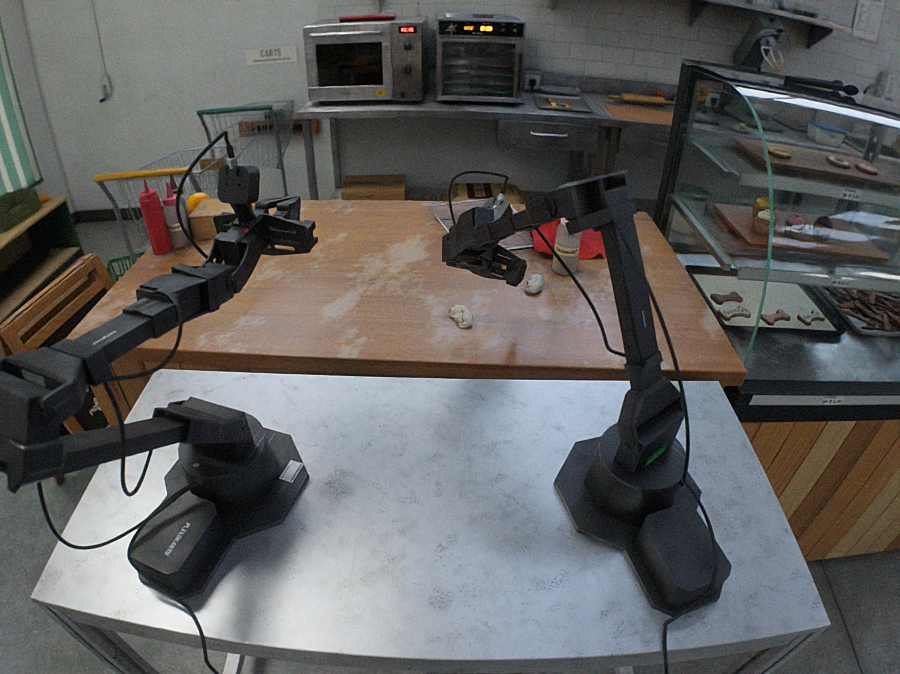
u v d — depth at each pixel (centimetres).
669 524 60.5
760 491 69.4
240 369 104.7
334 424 83.1
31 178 318.2
